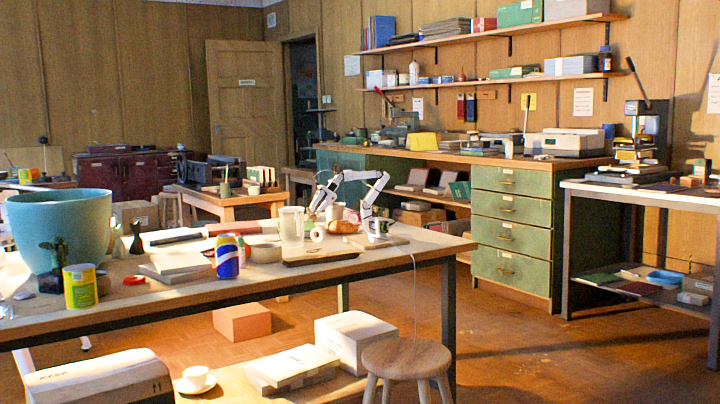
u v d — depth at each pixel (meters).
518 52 4.491
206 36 7.737
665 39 3.551
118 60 7.214
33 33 6.732
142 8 7.295
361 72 6.269
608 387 2.716
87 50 7.037
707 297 2.995
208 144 7.920
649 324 3.455
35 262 1.830
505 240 3.871
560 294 3.668
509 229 3.831
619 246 3.953
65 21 6.882
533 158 3.778
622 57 3.793
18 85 6.717
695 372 2.840
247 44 7.510
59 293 1.689
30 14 6.695
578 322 3.516
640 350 3.104
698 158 3.464
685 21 3.442
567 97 4.170
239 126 7.592
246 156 7.692
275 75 7.733
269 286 1.788
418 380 1.912
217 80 7.388
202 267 1.820
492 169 3.900
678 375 2.814
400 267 2.114
